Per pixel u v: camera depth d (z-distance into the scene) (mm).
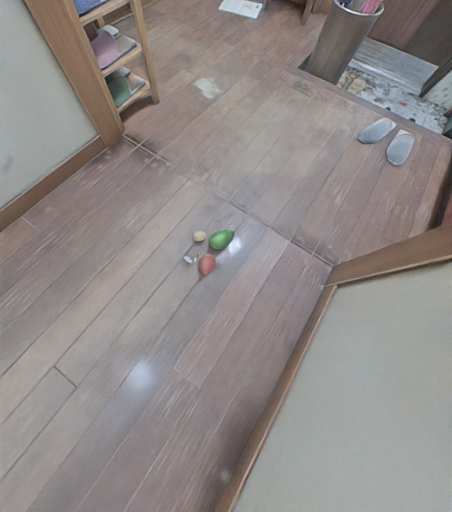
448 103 1314
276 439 443
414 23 1198
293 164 851
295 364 540
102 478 477
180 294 636
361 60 1451
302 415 419
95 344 574
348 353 412
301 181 822
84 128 716
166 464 492
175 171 804
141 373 556
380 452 261
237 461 501
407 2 1157
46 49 520
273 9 1302
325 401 389
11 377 536
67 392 531
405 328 335
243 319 621
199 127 896
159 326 600
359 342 404
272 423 483
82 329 586
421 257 381
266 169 834
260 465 438
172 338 591
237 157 851
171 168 808
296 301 649
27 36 480
